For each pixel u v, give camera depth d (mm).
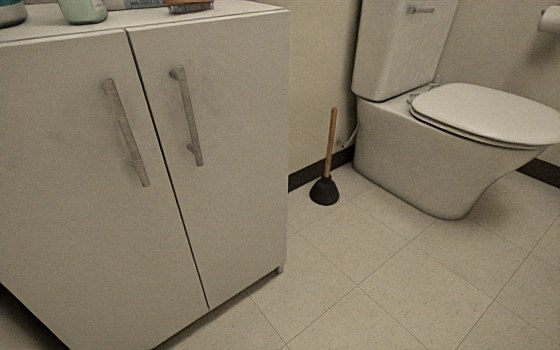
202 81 482
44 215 433
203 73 476
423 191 1209
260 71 542
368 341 844
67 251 483
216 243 704
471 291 968
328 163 1222
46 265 472
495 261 1062
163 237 593
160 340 755
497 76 1412
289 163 1268
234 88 525
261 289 973
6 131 359
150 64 421
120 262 559
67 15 391
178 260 652
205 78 483
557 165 1363
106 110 415
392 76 1103
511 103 1034
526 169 1464
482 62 1438
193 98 487
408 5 954
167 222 581
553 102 1288
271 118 615
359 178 1451
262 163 665
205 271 730
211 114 523
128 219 524
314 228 1188
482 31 1390
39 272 471
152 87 438
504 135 868
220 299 834
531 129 886
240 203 686
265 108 592
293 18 926
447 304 932
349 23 1083
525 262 1059
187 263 675
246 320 891
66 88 375
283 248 911
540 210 1273
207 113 517
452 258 1073
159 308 692
